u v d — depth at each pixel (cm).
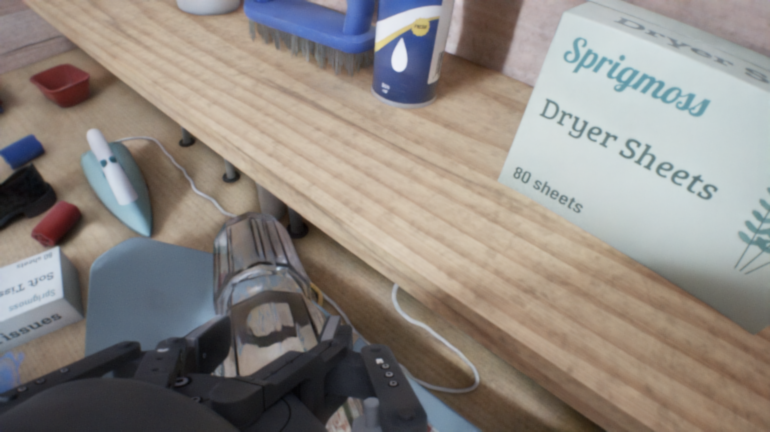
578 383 15.5
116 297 52.9
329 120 27.5
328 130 26.6
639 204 18.7
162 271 57.1
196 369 15.9
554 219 22.4
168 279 56.2
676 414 14.5
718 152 15.1
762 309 16.6
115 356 13.4
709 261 17.5
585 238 21.5
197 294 55.0
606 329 17.2
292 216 72.0
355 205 21.5
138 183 74.7
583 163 19.8
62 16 38.7
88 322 49.6
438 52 27.3
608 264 20.2
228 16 41.1
